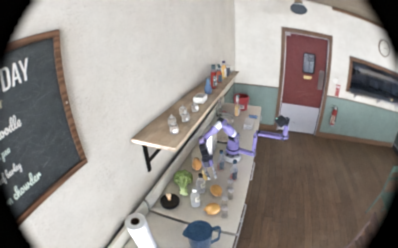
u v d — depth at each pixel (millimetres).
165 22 1066
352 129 3100
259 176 2622
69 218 545
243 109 2485
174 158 1489
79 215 601
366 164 2445
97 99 685
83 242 598
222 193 1232
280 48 3085
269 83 3456
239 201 1156
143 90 990
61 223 500
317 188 2231
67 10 432
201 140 1219
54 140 487
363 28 2155
